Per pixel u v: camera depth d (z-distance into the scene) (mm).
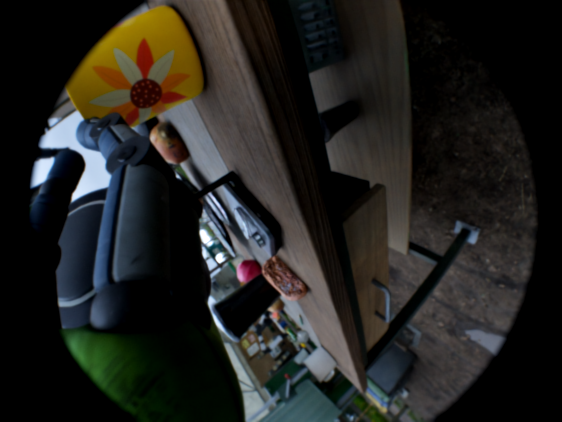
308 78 191
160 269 54
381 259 430
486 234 840
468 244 942
